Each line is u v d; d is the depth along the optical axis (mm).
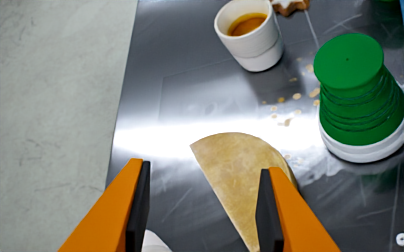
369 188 433
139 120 598
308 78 531
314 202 448
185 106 580
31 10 2751
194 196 505
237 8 559
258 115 530
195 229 483
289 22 589
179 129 564
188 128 560
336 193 444
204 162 485
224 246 460
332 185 450
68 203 1801
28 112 2213
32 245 1757
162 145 561
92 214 102
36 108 2204
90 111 2038
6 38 2692
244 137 484
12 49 2593
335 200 441
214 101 567
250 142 478
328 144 460
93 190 1787
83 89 2139
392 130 425
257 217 132
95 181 1808
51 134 2059
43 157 1999
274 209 114
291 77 541
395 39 512
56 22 2554
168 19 686
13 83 2401
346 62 404
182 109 580
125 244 104
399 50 502
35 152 2037
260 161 462
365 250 403
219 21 549
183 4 692
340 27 553
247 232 426
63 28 2490
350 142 435
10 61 2532
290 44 569
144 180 122
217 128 543
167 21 685
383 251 396
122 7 2374
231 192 454
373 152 436
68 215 1768
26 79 2371
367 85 399
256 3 550
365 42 408
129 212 108
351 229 419
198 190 507
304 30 572
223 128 540
